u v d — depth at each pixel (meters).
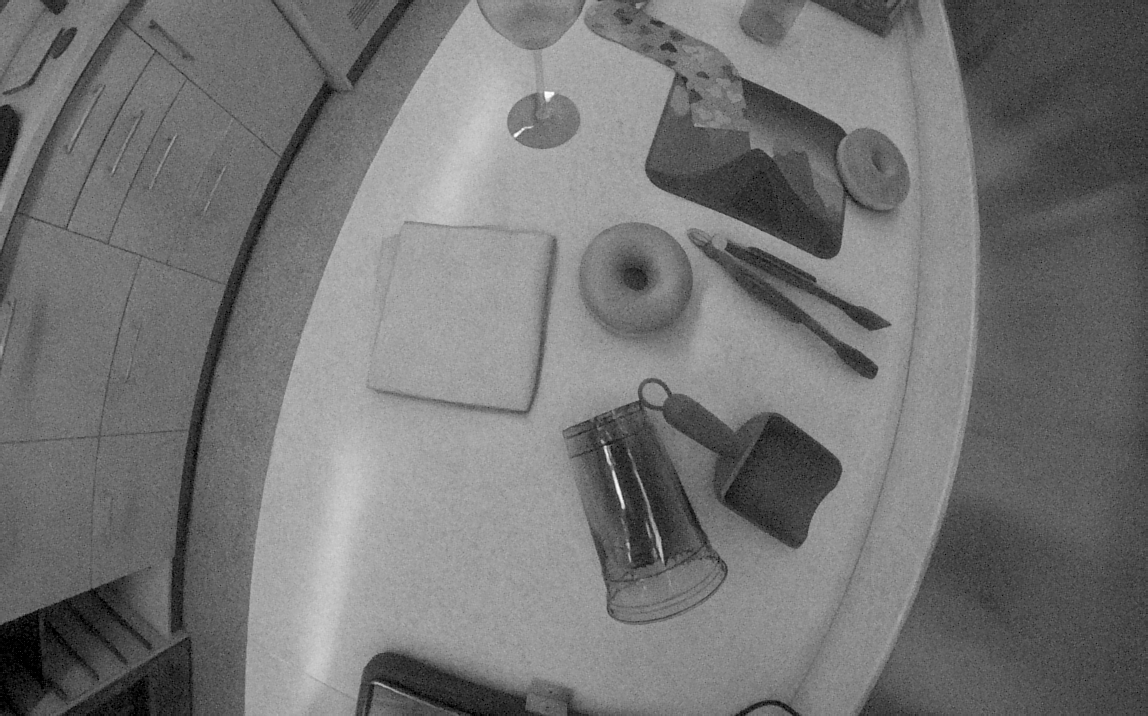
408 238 0.326
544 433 0.322
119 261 0.709
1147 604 0.073
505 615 0.308
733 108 0.345
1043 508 0.149
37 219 0.457
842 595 0.306
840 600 0.305
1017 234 0.211
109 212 0.634
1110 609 0.088
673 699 0.298
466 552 0.313
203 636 1.142
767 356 0.327
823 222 0.337
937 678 0.171
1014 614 0.141
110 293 0.705
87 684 0.633
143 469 0.918
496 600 0.309
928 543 0.234
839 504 0.315
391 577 0.311
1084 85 0.136
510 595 0.310
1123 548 0.093
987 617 0.158
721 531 0.314
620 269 0.301
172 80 0.660
